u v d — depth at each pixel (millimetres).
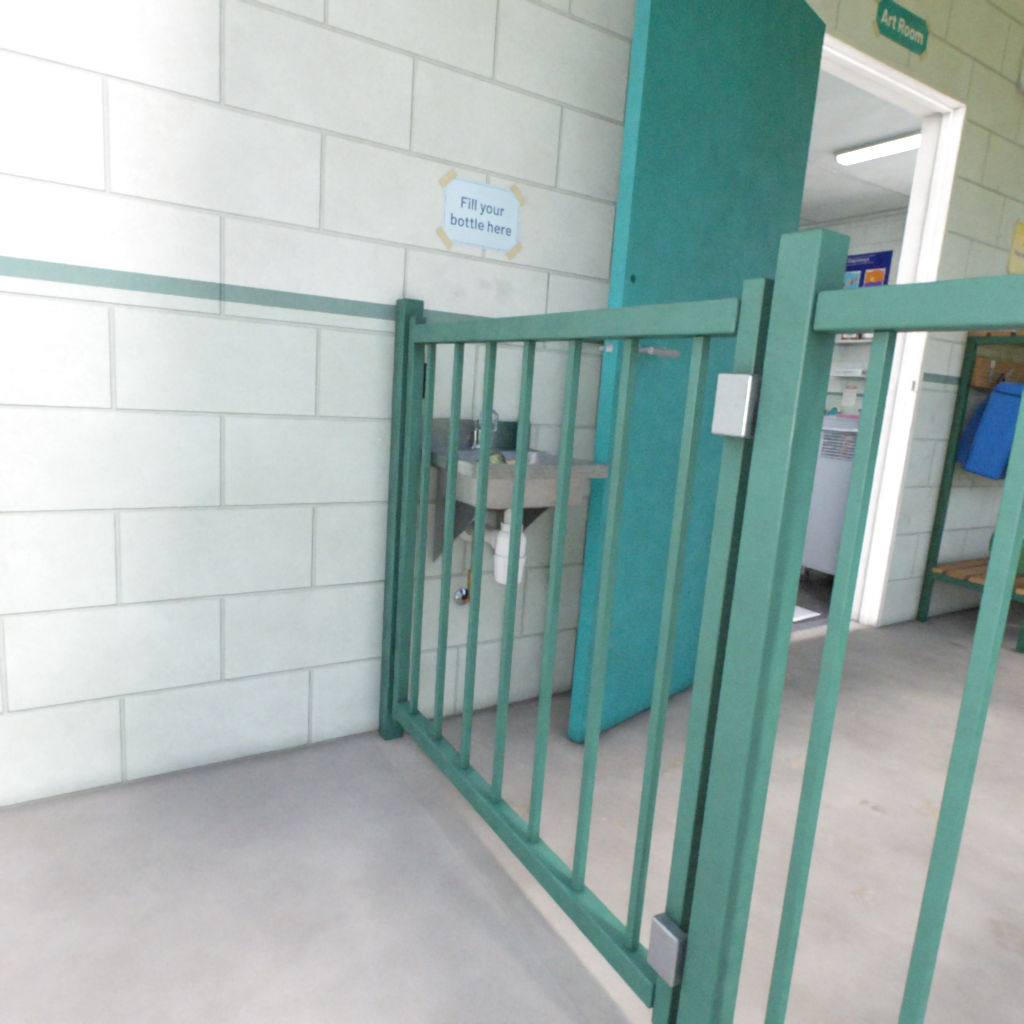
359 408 1620
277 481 1555
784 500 739
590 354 1929
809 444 743
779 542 747
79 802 1433
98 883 1218
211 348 1436
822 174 6119
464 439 1763
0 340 1256
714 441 2045
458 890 1262
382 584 1734
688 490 884
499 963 1110
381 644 1764
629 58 1817
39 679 1388
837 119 4926
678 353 1712
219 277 1419
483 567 1879
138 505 1421
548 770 1677
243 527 1536
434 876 1293
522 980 1081
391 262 1595
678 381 1845
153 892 1206
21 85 1205
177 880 1238
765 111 1929
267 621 1603
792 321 721
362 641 1735
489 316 1748
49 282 1277
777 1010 784
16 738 1386
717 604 831
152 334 1377
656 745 943
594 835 1445
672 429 1865
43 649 1382
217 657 1560
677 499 892
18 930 1107
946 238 2685
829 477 3408
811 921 1247
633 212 1582
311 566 1632
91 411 1348
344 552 1667
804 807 746
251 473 1523
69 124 1249
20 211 1236
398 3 1498
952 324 595
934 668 2531
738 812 803
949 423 2948
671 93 1607
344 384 1592
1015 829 1572
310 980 1054
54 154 1246
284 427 1541
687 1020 882
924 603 3074
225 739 1604
